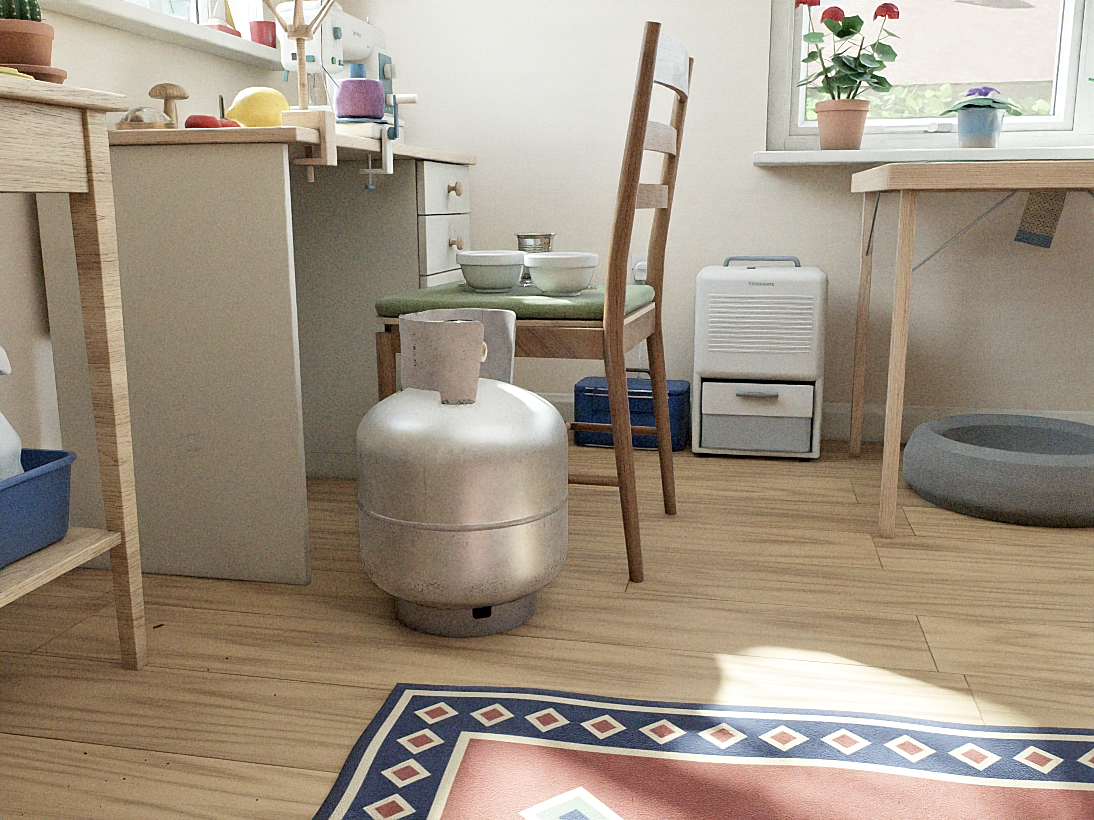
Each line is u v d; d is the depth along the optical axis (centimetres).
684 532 190.5
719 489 218.9
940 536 187.6
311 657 138.7
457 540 136.5
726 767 109.9
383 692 128.7
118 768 111.6
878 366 258.4
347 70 224.7
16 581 113.7
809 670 134.1
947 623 148.9
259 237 154.1
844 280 255.9
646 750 113.3
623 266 155.9
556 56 259.8
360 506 144.8
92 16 171.4
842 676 132.4
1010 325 249.8
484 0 260.8
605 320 158.2
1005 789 105.6
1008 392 253.0
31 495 120.3
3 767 111.9
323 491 218.9
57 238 161.4
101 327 125.2
